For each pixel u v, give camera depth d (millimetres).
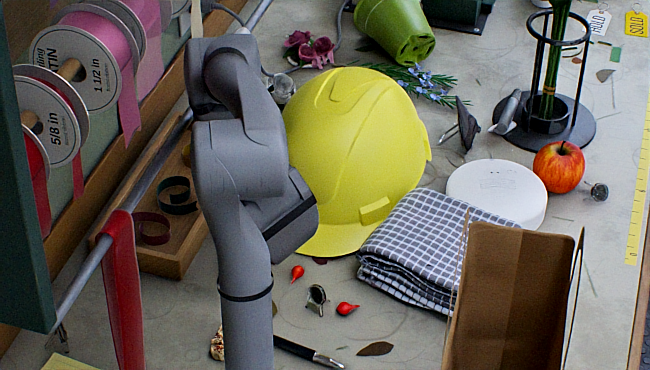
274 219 1316
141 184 1149
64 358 1379
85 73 1133
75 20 1105
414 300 1465
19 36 1272
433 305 1446
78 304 1466
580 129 1759
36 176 992
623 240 1575
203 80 1118
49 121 1039
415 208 1518
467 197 1580
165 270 1498
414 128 1566
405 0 1868
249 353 1029
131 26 1150
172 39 1761
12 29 1253
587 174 1685
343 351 1413
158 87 1720
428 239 1468
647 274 1523
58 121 1036
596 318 1460
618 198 1644
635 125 1780
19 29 1268
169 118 1774
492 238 1148
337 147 1495
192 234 1519
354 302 1478
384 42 1868
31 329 960
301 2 2044
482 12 2021
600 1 2070
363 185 1520
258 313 1008
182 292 1487
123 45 1119
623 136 1757
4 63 800
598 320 1458
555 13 1652
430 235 1474
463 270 1120
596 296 1491
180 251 1494
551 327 1204
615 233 1586
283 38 1952
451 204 1514
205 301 1475
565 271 1152
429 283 1435
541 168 1619
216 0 1915
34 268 911
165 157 1188
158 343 1418
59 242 1491
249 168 917
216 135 919
